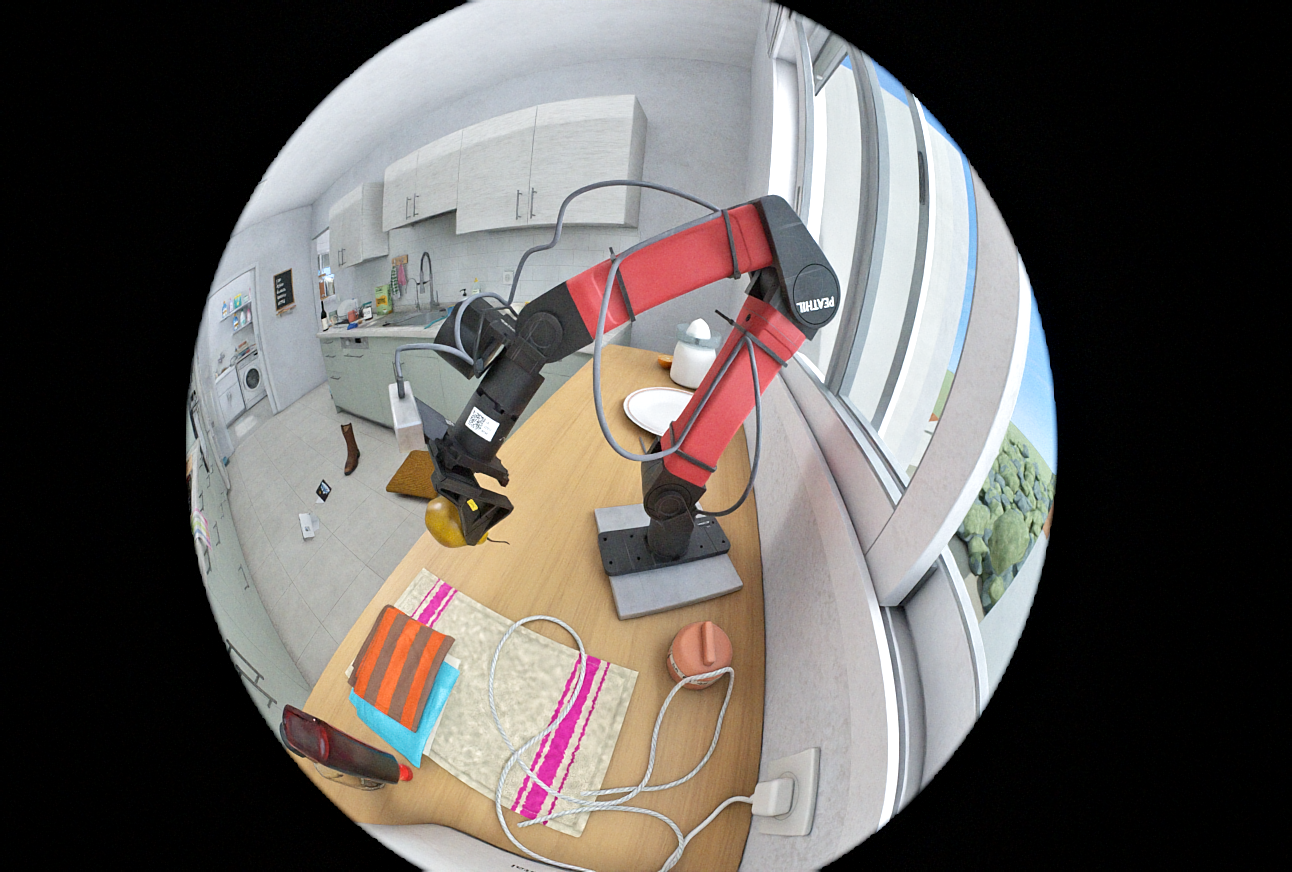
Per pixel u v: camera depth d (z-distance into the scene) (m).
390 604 0.311
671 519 0.355
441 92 0.961
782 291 0.229
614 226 1.558
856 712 0.120
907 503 0.161
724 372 0.275
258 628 0.391
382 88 0.549
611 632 0.344
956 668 0.071
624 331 1.686
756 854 0.094
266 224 1.045
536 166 1.184
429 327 1.600
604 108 0.956
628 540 0.440
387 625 0.273
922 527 0.138
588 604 0.374
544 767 0.198
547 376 1.526
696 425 0.316
